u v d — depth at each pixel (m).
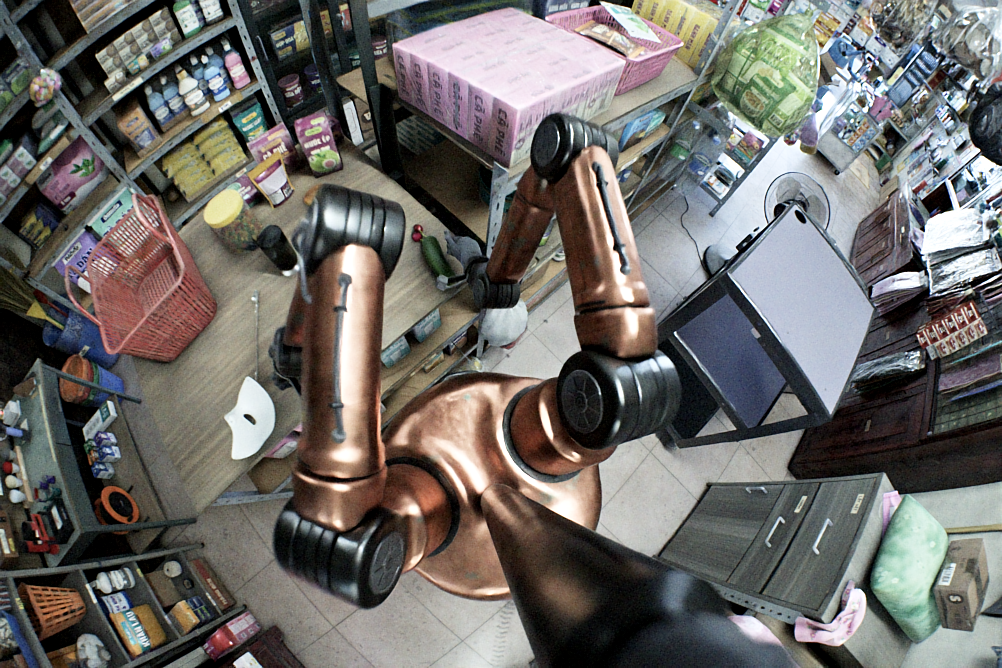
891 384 1.262
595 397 0.355
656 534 1.588
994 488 0.495
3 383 0.691
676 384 0.372
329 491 0.269
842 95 3.201
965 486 0.661
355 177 0.983
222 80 1.153
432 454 0.481
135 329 0.548
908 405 1.057
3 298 0.735
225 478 0.657
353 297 0.303
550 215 0.530
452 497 0.459
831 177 3.004
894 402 1.172
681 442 1.571
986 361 0.636
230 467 0.668
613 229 0.373
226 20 0.917
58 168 0.766
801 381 0.821
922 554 0.442
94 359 1.402
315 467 0.274
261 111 1.483
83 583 0.519
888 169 3.235
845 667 0.545
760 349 1.263
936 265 1.169
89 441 1.091
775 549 0.912
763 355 1.254
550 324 1.947
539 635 0.076
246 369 0.755
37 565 0.456
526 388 0.548
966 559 0.321
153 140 1.072
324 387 0.284
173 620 0.858
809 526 0.850
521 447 0.474
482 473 0.487
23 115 0.501
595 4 1.089
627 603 0.067
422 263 0.895
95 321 0.521
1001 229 0.577
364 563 0.264
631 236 0.391
